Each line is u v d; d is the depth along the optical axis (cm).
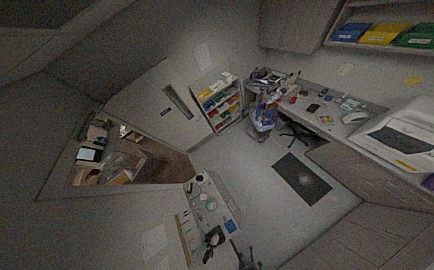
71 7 32.7
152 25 82.9
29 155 42.6
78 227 42.4
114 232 51.7
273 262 131.5
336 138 107.2
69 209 43.4
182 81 133.5
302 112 134.5
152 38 88.8
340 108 119.8
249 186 188.5
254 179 191.3
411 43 60.8
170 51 103.0
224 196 137.7
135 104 113.1
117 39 78.1
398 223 83.6
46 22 30.9
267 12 111.5
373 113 105.1
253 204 172.6
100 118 537.5
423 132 66.3
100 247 44.2
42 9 25.7
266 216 158.6
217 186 140.7
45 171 44.0
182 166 260.3
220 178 198.9
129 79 101.3
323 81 129.0
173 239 78.1
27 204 35.3
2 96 45.4
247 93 227.3
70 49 69.2
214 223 108.3
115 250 47.7
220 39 119.5
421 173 74.1
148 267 54.0
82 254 38.9
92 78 85.9
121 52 84.6
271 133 222.9
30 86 57.6
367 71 92.9
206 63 132.5
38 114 53.5
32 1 21.6
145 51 92.7
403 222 81.9
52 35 38.8
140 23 78.6
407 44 62.1
